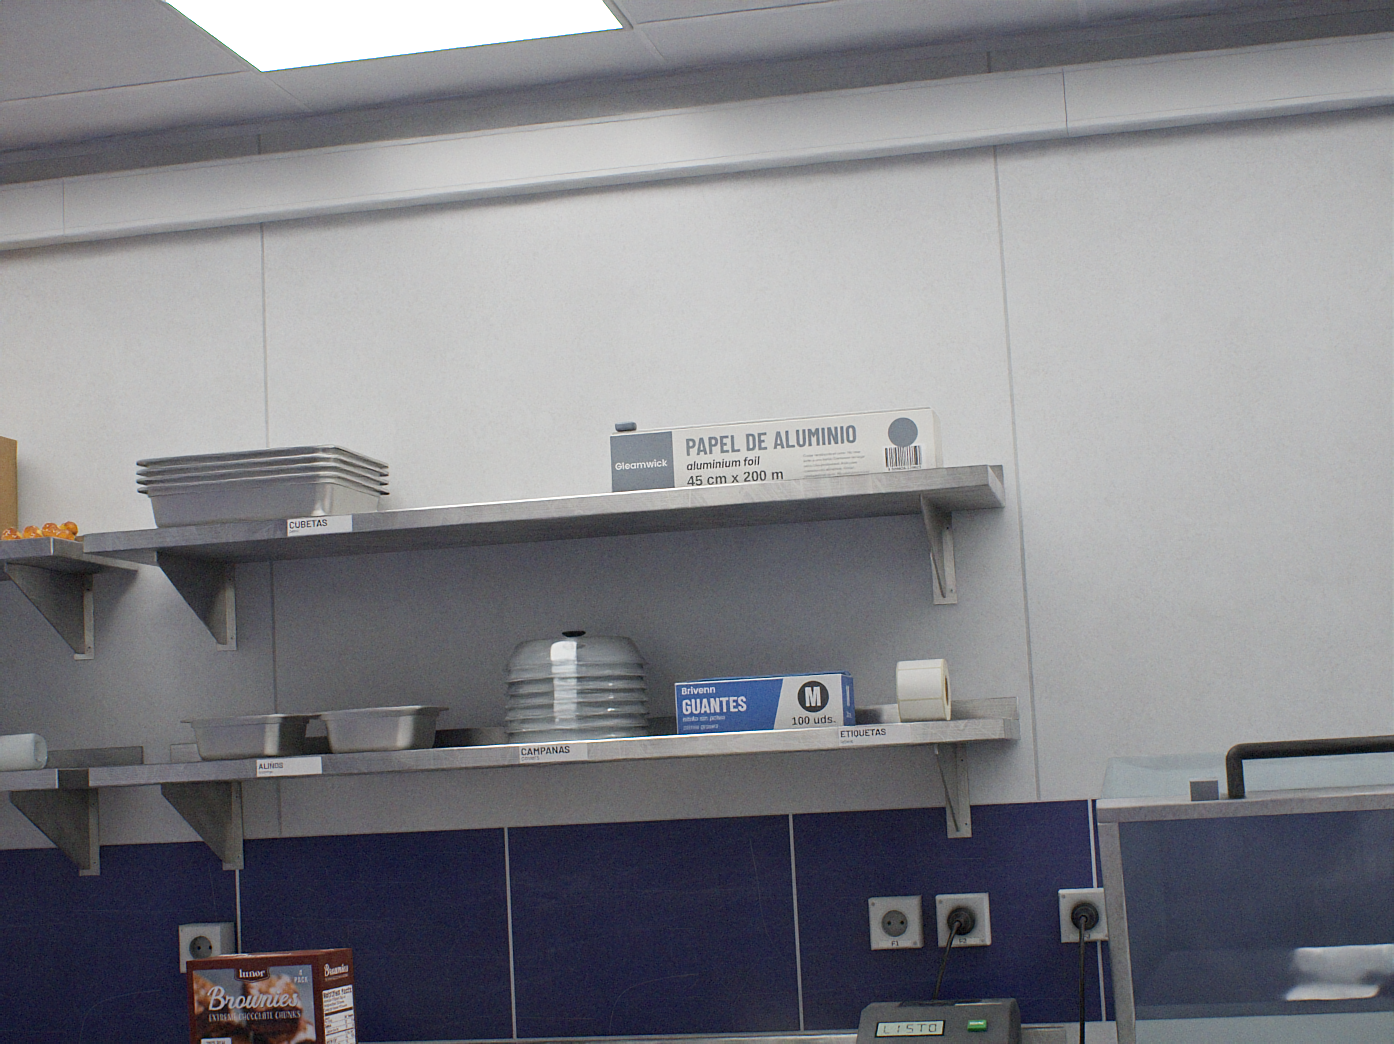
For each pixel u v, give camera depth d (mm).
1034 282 3507
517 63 3567
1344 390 3396
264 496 3437
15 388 3846
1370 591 3360
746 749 3225
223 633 3705
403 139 3691
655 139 3603
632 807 3557
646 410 3615
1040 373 3492
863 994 3456
